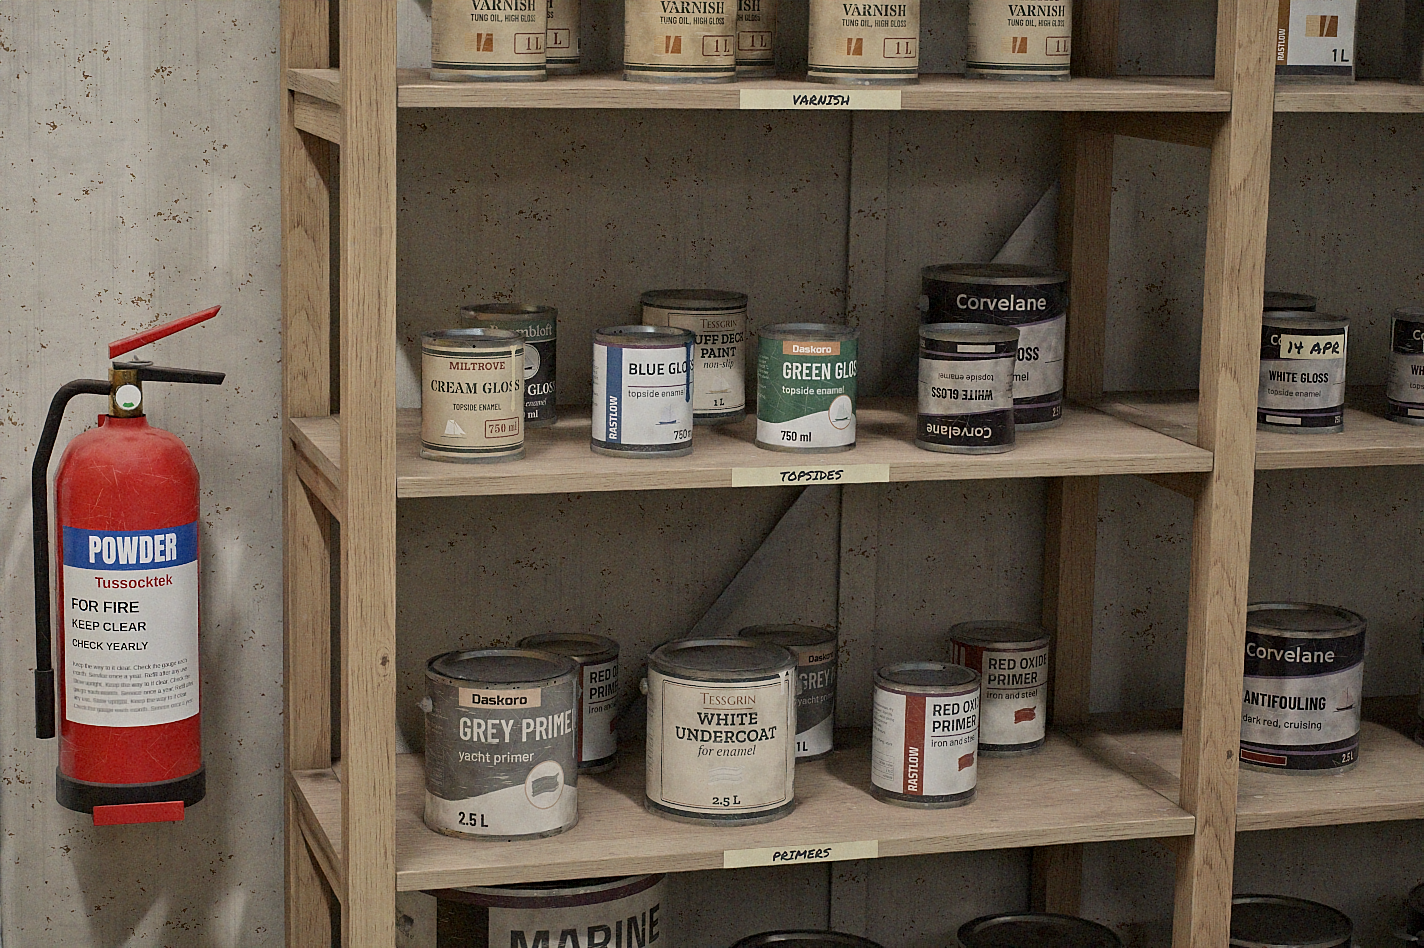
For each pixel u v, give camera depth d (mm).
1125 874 3501
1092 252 3274
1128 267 3366
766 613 3311
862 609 3336
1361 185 3434
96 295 3037
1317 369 3061
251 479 3117
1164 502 3431
